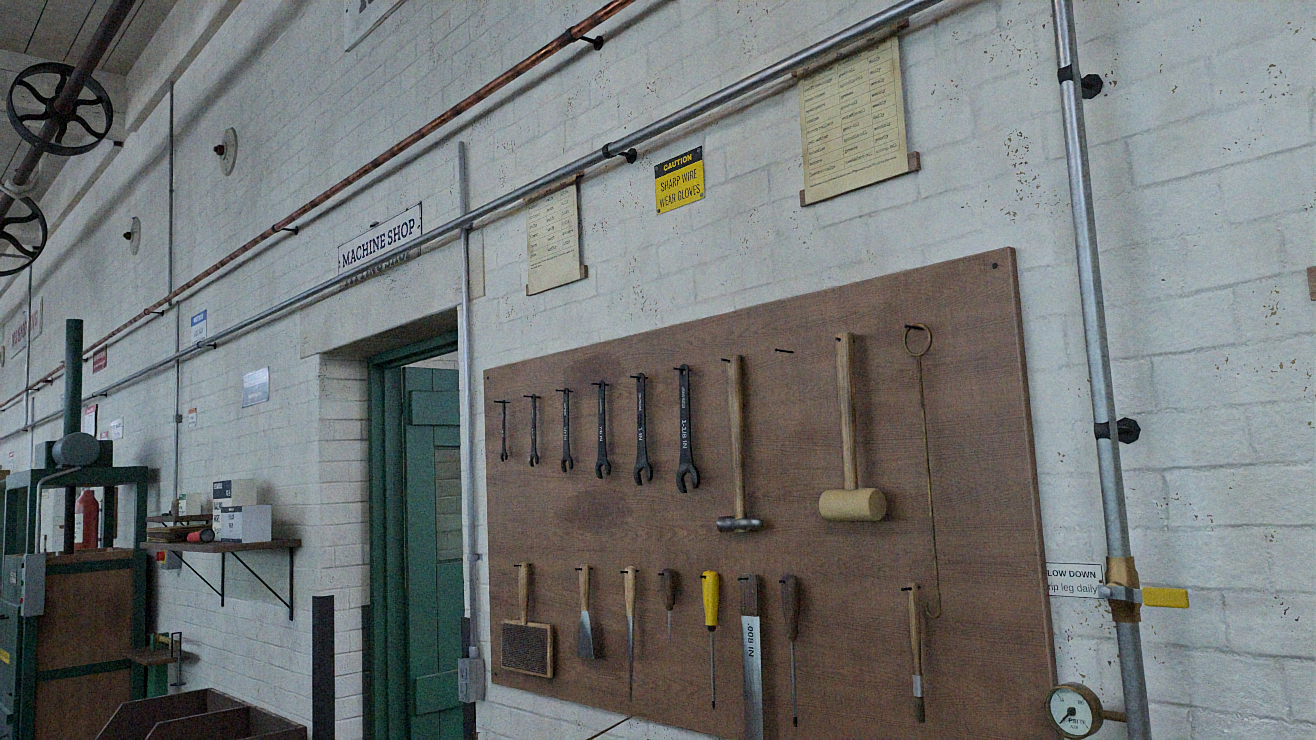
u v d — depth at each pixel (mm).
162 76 5038
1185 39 1249
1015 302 1392
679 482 1875
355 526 3444
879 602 1545
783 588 1654
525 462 2347
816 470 1654
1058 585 1343
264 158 3951
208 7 4447
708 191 1921
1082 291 1262
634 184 2101
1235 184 1197
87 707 4665
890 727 1520
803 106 1718
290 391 3624
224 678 4057
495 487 2448
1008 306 1396
